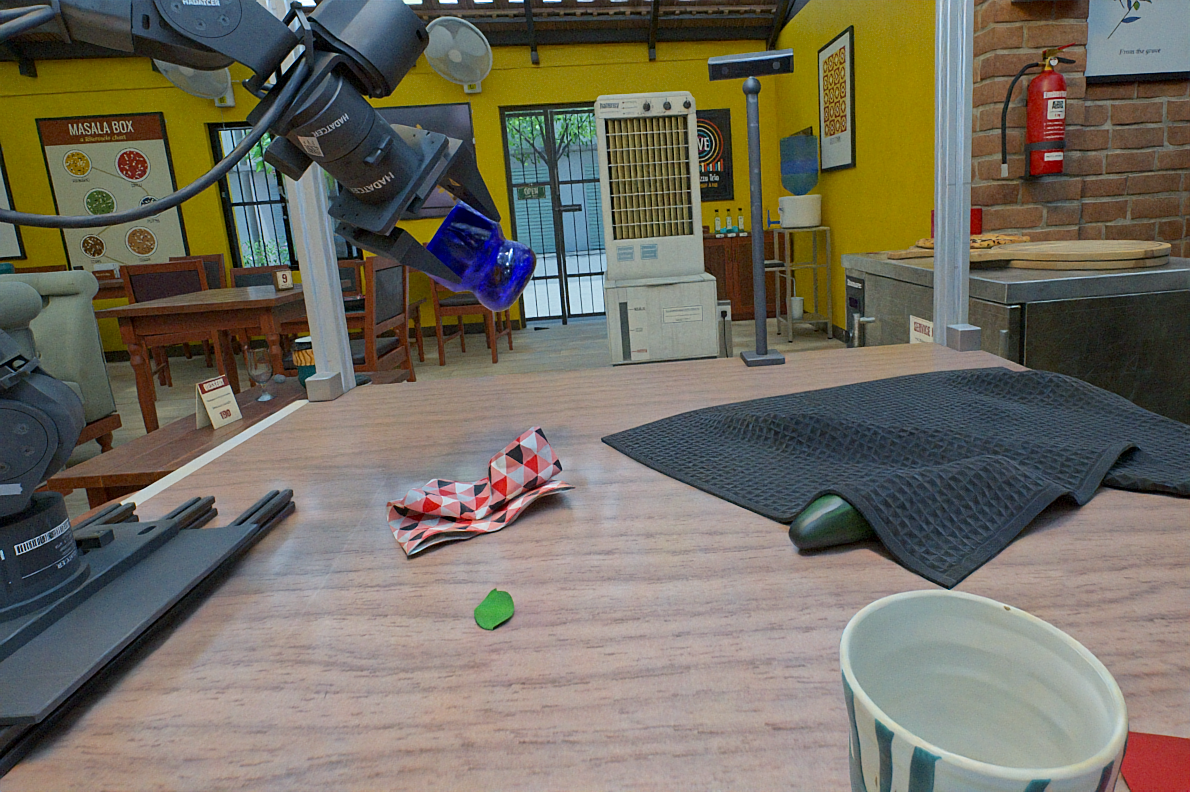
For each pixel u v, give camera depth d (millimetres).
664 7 5047
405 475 628
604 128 3046
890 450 579
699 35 5291
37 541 372
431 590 427
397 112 5256
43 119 5034
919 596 232
